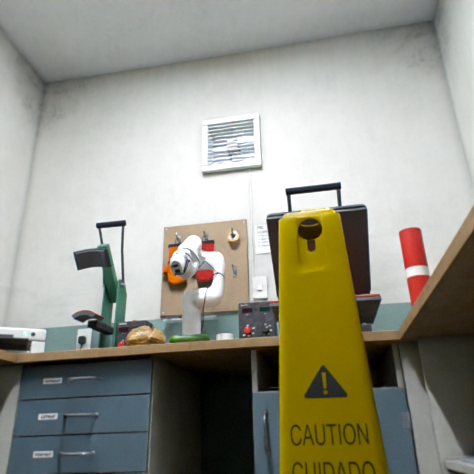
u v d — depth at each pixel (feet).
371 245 7.571
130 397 5.184
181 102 9.411
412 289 4.450
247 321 6.651
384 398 4.711
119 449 5.000
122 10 8.628
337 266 2.464
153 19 8.822
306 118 8.717
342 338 2.303
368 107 8.555
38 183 9.301
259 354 5.404
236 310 7.529
